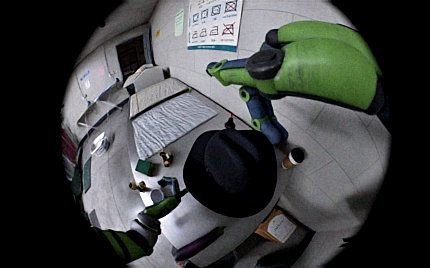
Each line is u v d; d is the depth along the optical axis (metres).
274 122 0.097
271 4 0.095
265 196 0.277
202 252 0.133
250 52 0.301
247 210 0.245
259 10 0.142
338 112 0.168
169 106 0.572
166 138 0.410
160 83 0.852
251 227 0.211
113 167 0.825
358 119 0.100
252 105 0.087
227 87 0.508
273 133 0.083
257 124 0.093
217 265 0.249
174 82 0.835
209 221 0.222
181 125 0.472
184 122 0.487
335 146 0.211
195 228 0.197
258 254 0.429
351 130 0.136
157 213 0.134
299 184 0.438
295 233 0.550
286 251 0.369
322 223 0.304
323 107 0.211
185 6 0.244
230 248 0.154
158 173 0.303
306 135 0.310
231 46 0.331
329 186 0.260
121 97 1.797
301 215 0.526
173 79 0.902
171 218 0.204
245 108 0.498
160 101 0.607
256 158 0.222
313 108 0.244
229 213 0.226
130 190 0.735
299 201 0.489
